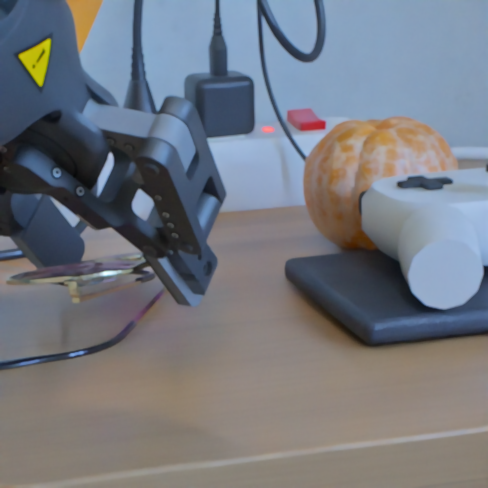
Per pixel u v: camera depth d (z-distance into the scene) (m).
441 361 0.507
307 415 0.463
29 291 0.616
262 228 0.705
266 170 0.737
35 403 0.484
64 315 0.580
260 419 0.461
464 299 0.517
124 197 0.507
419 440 0.444
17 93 0.446
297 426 0.454
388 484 0.447
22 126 0.455
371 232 0.571
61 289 0.616
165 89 0.810
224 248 0.671
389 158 0.615
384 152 0.615
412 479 0.448
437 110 0.850
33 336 0.555
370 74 0.833
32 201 0.563
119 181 0.508
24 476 0.426
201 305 0.585
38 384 0.502
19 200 0.557
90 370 0.514
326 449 0.438
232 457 0.433
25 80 0.445
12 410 0.479
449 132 0.857
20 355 0.534
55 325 0.567
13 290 0.618
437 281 0.514
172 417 0.467
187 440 0.447
